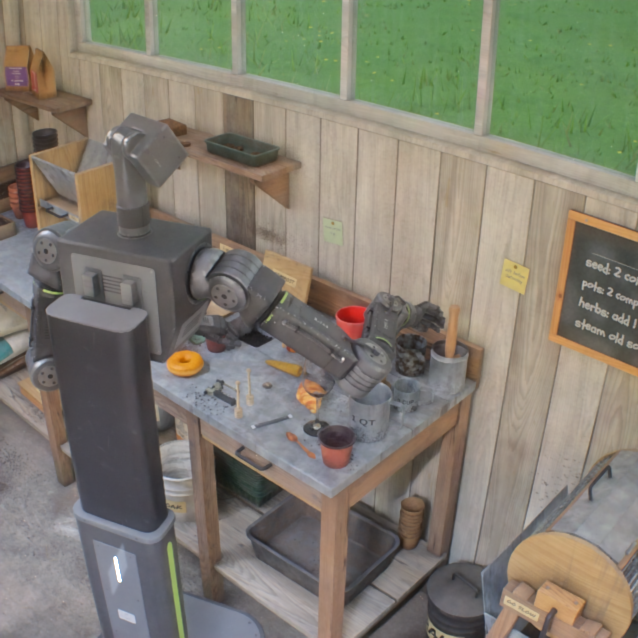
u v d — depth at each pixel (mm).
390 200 2369
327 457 1996
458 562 2728
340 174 2462
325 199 2541
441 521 2576
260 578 2562
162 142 1557
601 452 2176
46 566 2830
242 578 2561
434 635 2507
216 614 2368
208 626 2328
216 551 2594
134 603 1900
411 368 2342
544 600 1703
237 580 2553
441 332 2373
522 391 2292
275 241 2766
